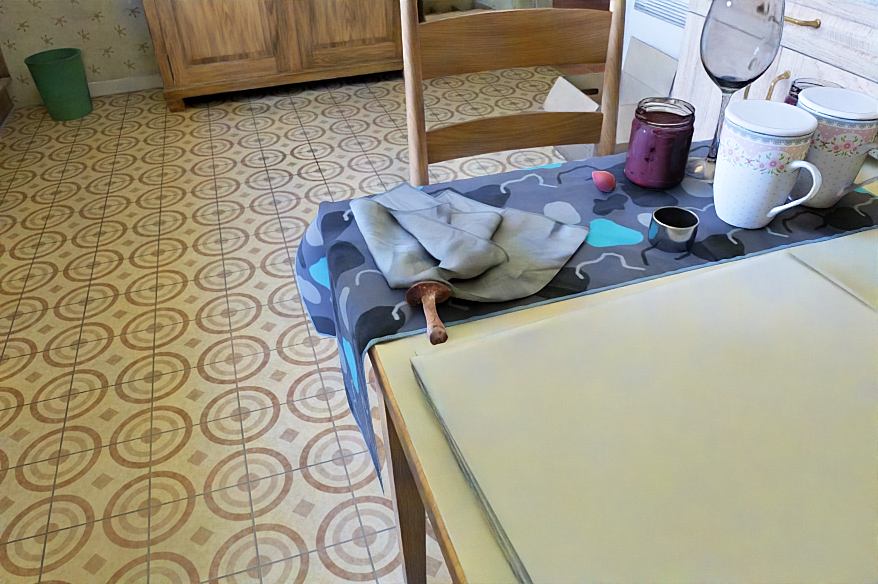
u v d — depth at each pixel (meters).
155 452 1.366
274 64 3.043
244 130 2.817
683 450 0.398
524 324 0.502
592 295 0.561
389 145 2.652
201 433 1.409
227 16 2.855
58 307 1.790
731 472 0.384
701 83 1.753
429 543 1.186
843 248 0.617
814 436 0.404
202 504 1.259
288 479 1.307
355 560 1.159
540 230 0.634
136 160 2.589
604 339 0.486
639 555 0.341
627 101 2.494
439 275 0.521
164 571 1.141
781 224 0.652
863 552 0.337
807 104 0.627
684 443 0.403
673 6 2.351
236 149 2.652
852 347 0.472
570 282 0.575
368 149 2.623
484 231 0.616
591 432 0.412
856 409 0.422
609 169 0.759
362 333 0.527
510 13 0.968
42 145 2.749
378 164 2.506
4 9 2.897
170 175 2.466
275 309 1.769
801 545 0.342
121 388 1.525
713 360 0.464
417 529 0.980
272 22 2.932
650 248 0.619
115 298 1.821
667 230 0.598
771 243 0.623
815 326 0.493
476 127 1.043
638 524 0.357
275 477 1.311
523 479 0.383
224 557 1.165
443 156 1.048
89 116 3.019
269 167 2.503
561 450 0.401
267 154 2.603
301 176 2.433
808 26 1.381
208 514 1.240
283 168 2.493
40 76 2.829
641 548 0.344
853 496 0.366
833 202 0.670
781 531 0.350
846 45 1.304
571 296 0.558
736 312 0.509
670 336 0.487
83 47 3.108
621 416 0.423
